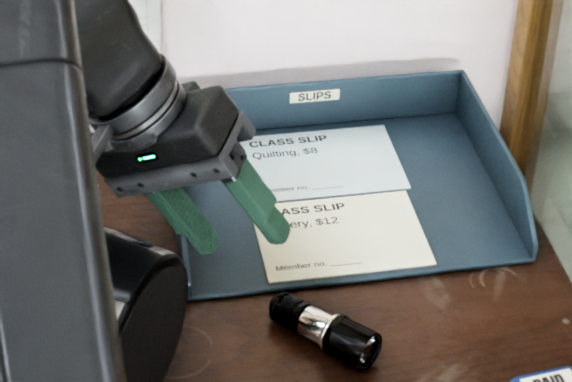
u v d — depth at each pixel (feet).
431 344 3.140
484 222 3.531
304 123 3.899
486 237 3.475
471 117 3.829
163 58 2.660
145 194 2.871
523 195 3.418
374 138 3.854
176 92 2.662
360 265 3.355
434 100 3.944
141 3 3.638
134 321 2.652
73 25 1.264
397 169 3.722
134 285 2.620
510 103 4.017
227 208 3.552
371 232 3.472
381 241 3.441
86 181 1.239
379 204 3.579
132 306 2.629
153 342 2.812
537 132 4.051
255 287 3.278
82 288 1.219
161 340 2.863
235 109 2.684
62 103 1.230
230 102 2.672
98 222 1.249
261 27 3.789
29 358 1.198
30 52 1.223
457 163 3.766
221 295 3.254
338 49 3.894
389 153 3.789
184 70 3.829
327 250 3.403
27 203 1.211
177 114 2.641
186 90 2.773
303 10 3.782
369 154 3.782
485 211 3.573
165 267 2.758
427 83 3.898
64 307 1.211
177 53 3.787
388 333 3.170
